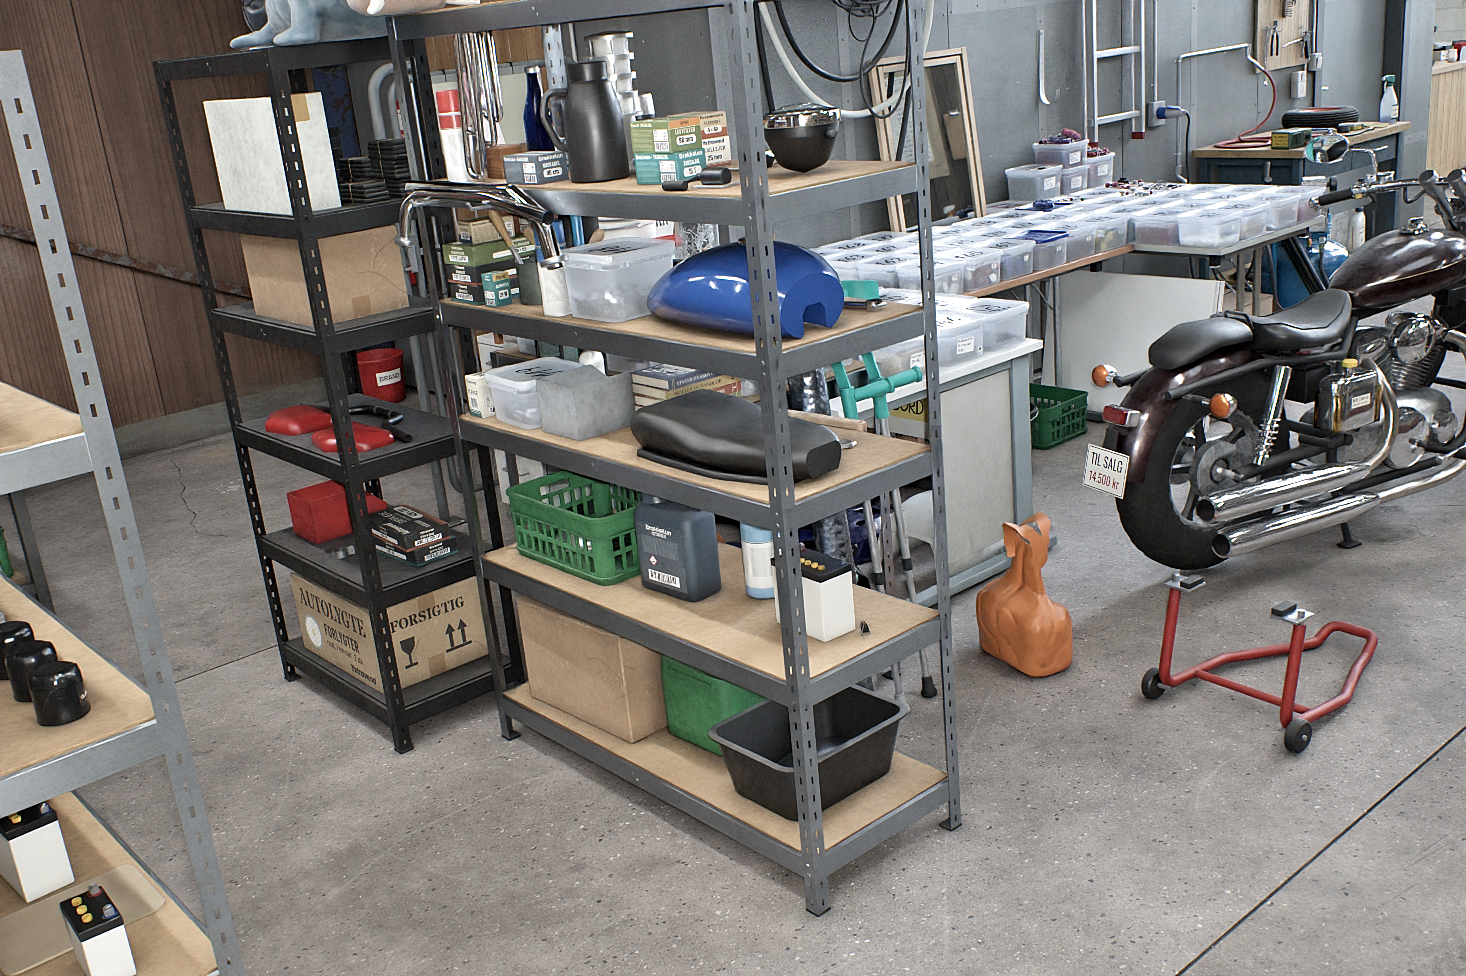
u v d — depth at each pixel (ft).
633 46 18.053
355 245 11.559
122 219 21.991
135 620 6.029
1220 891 9.361
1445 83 34.166
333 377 11.236
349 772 12.063
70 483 21.607
